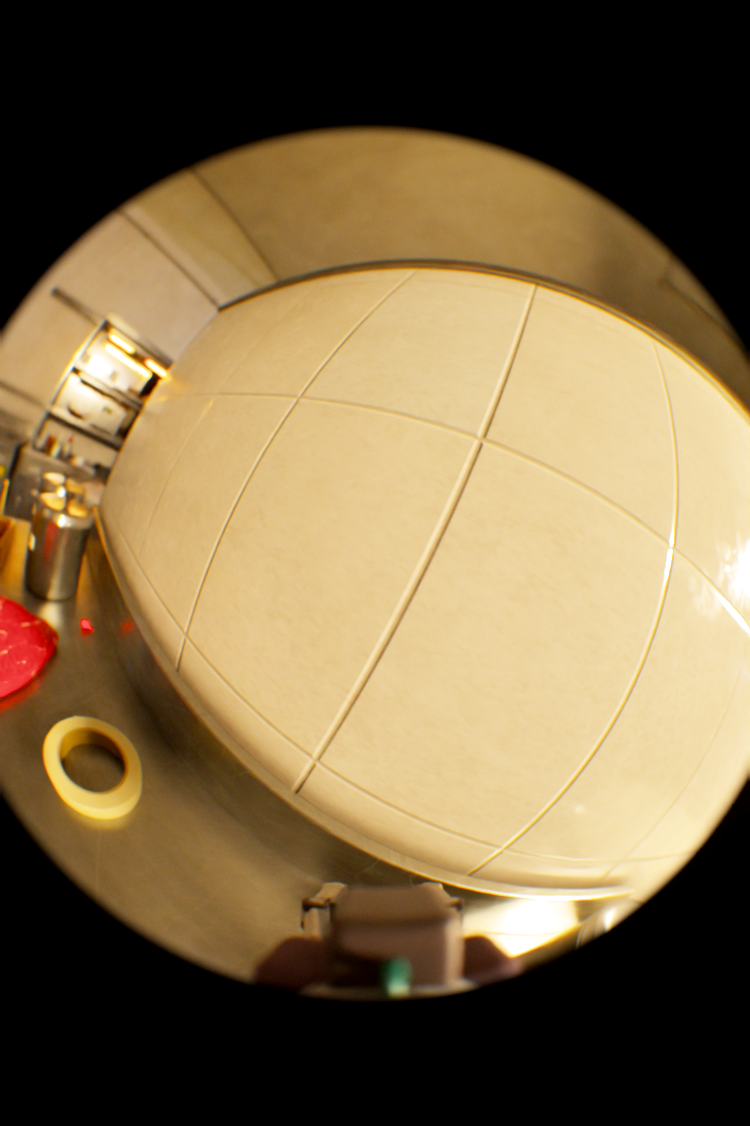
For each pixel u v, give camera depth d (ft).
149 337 3.388
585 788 0.349
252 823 0.516
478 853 0.392
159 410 1.317
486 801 0.437
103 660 0.759
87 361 1.982
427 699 0.538
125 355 3.096
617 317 0.440
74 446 3.152
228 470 0.851
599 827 0.278
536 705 0.457
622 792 0.291
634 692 0.365
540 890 0.228
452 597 0.559
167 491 0.998
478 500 0.571
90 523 0.903
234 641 0.722
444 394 0.638
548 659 0.468
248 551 0.752
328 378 0.781
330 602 0.644
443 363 0.656
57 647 0.554
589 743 0.384
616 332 0.449
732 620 0.222
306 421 0.769
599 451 0.479
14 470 1.418
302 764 0.597
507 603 0.519
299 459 0.747
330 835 0.446
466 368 0.630
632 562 0.422
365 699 0.579
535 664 0.476
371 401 0.706
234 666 0.711
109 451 4.206
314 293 1.000
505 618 0.516
